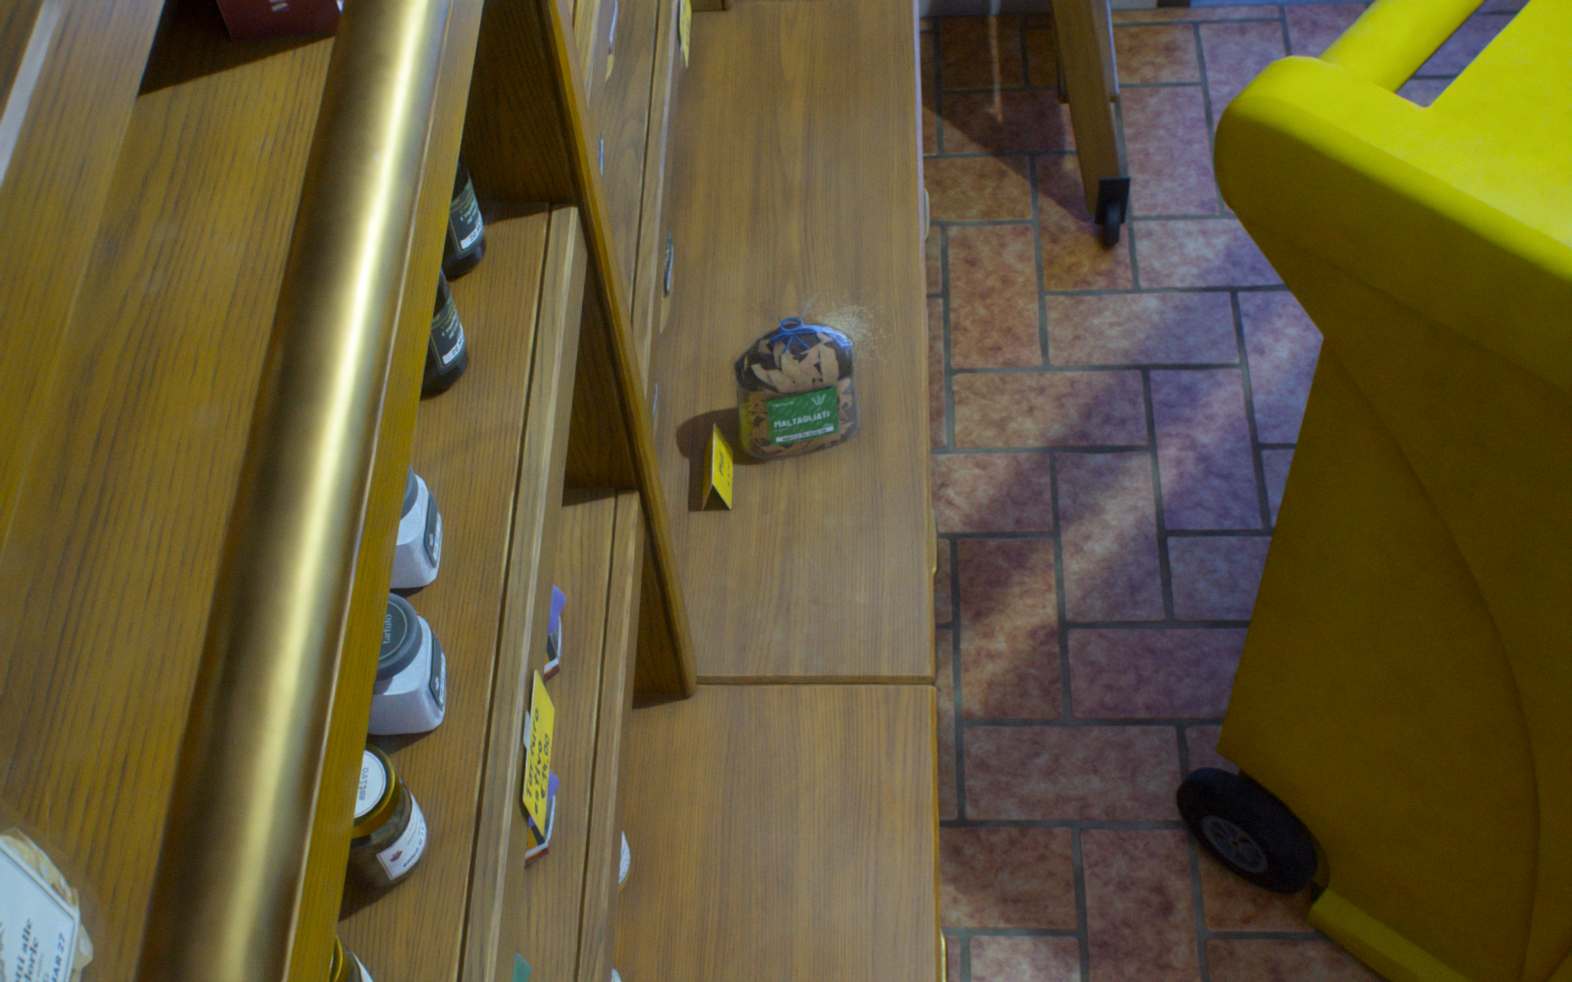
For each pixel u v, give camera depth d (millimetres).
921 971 1559
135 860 627
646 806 1668
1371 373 1653
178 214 788
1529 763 1897
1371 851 2254
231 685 347
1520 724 1865
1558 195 1417
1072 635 2724
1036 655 2713
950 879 2544
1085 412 2932
